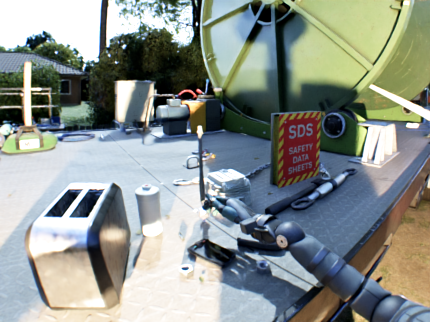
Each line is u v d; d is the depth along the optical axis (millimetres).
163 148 1546
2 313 192
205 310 344
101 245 306
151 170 1095
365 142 1402
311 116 1087
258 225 438
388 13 1386
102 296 280
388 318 284
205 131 2175
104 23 6261
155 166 1161
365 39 1499
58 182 781
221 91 2411
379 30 1432
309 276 454
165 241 550
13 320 191
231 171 857
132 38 5928
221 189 754
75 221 306
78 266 270
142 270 424
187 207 760
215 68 2641
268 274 461
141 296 348
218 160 1350
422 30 2974
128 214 657
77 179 851
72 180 831
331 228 657
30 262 238
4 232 387
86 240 286
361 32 1516
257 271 466
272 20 1978
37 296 259
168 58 6544
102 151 1330
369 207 779
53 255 253
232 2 2442
